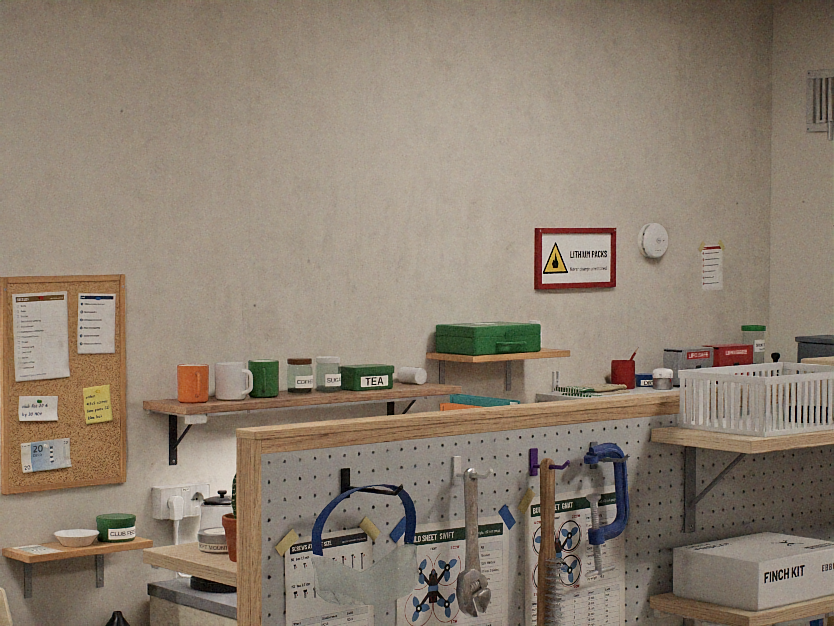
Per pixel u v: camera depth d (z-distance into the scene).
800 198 6.295
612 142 5.893
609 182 5.891
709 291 6.211
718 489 3.081
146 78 4.806
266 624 2.511
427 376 5.447
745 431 2.884
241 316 5.023
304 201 5.140
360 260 5.272
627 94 5.927
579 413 2.869
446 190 5.464
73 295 4.685
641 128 5.973
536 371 5.723
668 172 6.061
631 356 5.834
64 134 4.663
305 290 5.154
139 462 4.839
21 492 4.612
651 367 6.048
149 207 4.827
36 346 4.625
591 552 2.896
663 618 3.009
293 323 5.133
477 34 5.516
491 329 5.341
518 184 5.645
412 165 5.379
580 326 5.836
